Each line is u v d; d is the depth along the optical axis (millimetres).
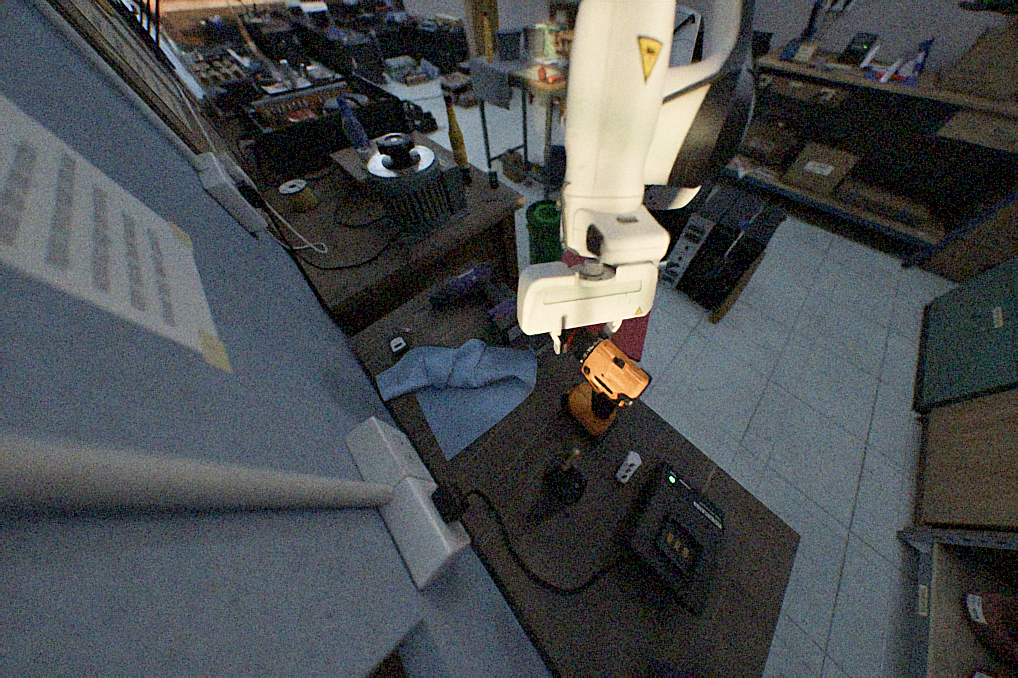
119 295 154
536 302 285
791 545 407
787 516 1112
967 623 851
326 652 122
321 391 313
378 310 810
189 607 93
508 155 2492
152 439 119
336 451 251
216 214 419
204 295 231
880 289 1842
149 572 90
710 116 223
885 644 910
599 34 175
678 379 1456
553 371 568
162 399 135
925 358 1494
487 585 359
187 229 292
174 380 149
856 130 2174
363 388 484
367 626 151
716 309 1729
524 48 1986
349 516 203
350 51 3854
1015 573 888
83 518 85
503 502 436
